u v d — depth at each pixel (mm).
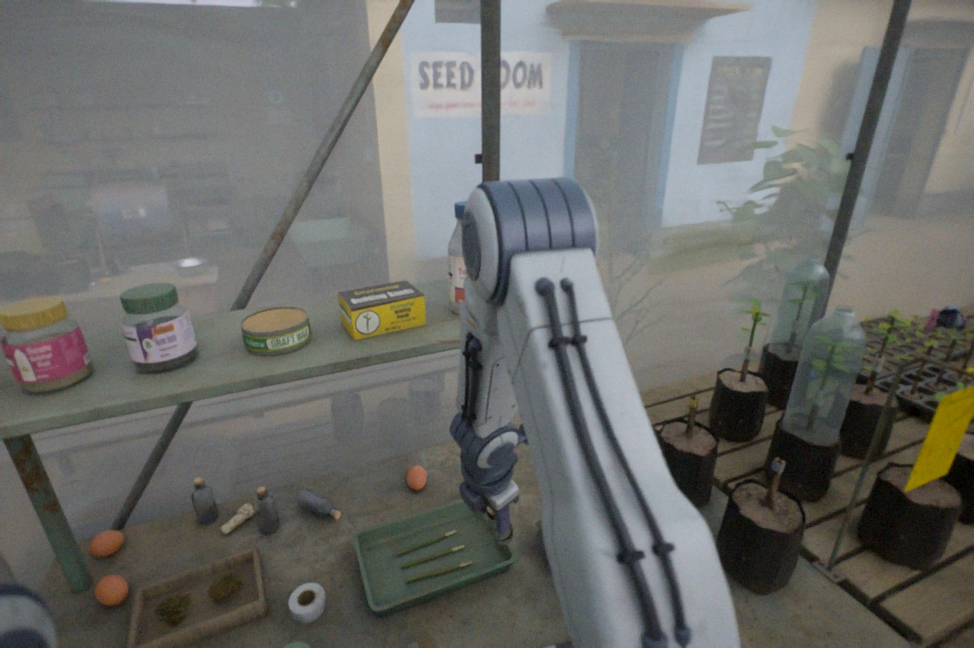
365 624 830
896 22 1422
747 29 1281
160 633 813
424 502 1081
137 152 897
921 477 721
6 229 868
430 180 1117
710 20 1232
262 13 894
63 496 1061
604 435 292
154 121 890
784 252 1634
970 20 1574
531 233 339
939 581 876
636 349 1541
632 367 1563
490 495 649
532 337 316
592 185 1275
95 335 744
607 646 243
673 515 269
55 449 1022
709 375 1547
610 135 1243
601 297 332
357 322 696
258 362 651
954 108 1692
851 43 1430
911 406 1322
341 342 700
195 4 855
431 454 1229
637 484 272
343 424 1254
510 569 920
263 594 850
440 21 1010
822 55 1406
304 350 680
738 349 1722
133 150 894
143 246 952
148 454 1095
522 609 847
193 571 895
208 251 997
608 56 1169
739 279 1596
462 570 916
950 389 1351
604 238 1346
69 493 1063
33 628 167
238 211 991
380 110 1026
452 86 1064
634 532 261
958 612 823
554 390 300
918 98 1612
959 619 820
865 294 1891
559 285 331
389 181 1083
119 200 912
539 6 1072
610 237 1352
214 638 814
